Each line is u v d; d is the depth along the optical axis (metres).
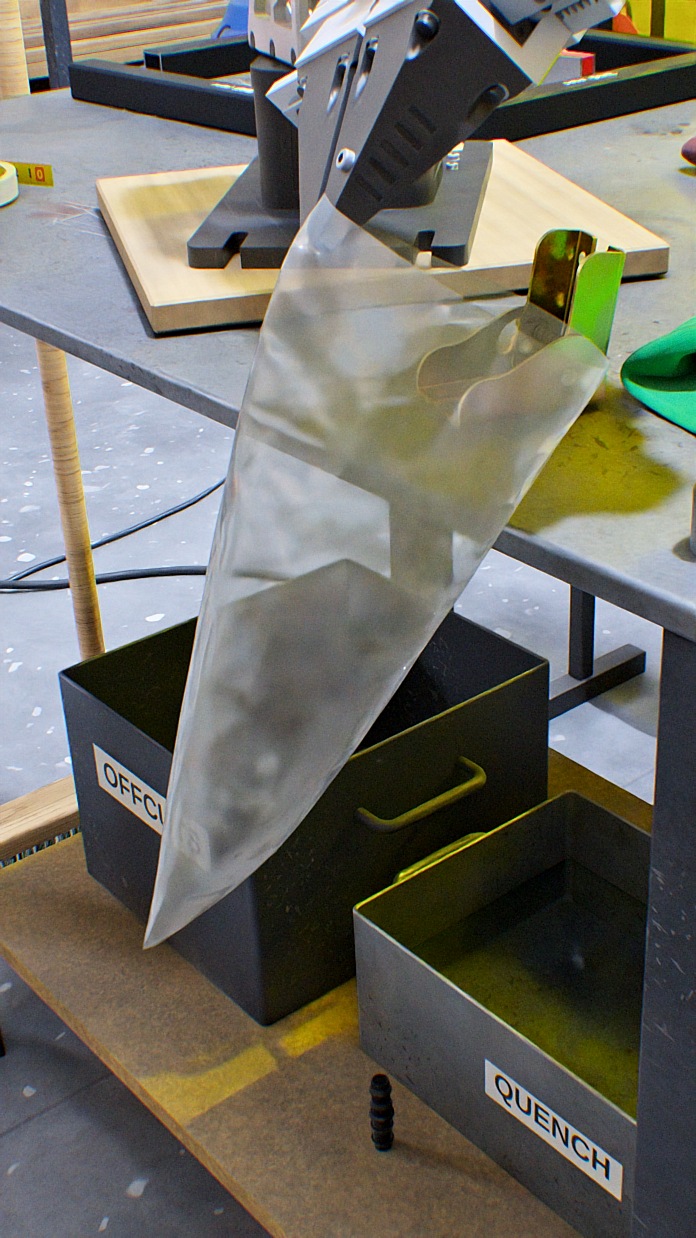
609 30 1.585
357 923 1.129
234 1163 1.101
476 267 0.722
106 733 1.260
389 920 1.161
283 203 0.779
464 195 0.792
